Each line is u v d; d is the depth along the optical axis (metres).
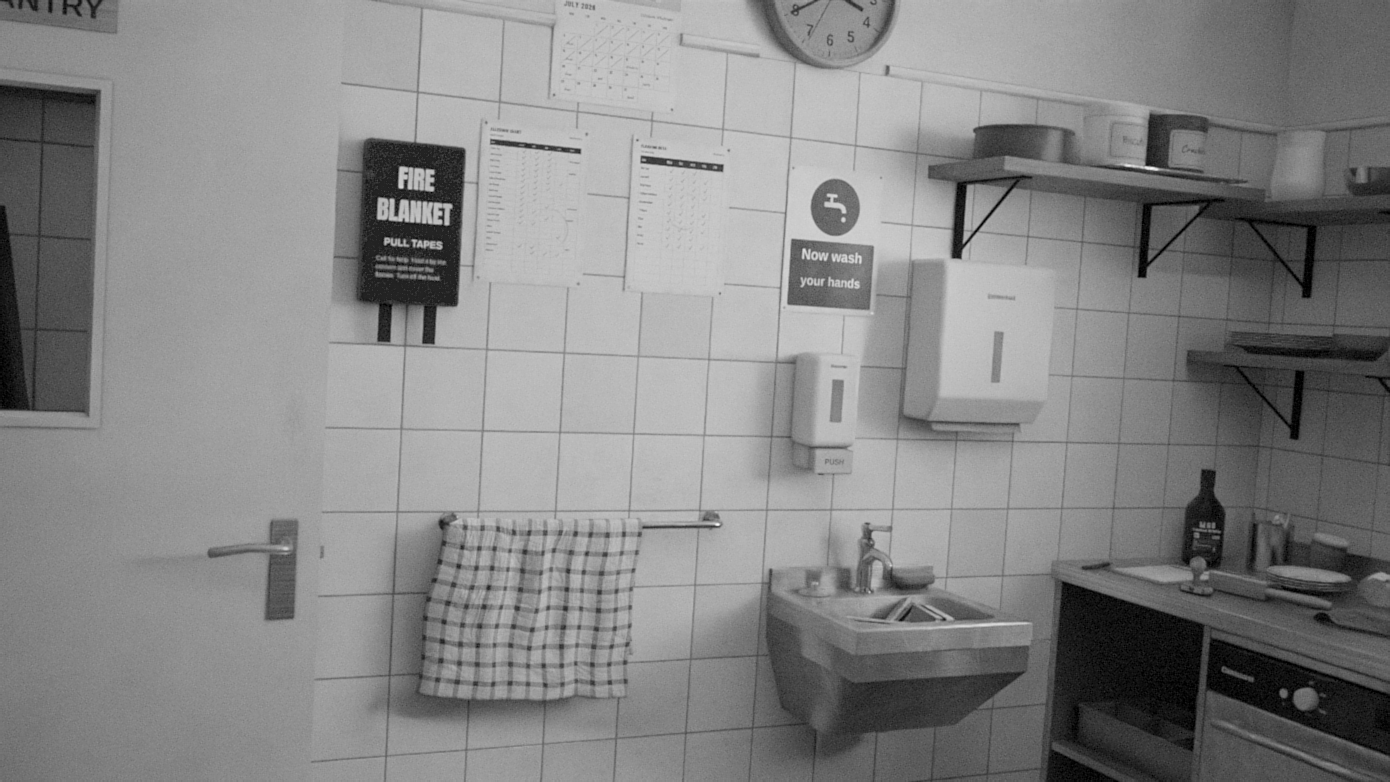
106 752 2.161
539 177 2.586
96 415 2.113
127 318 2.125
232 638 2.228
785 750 2.912
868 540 2.876
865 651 2.545
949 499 3.034
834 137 2.844
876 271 2.906
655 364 2.719
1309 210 2.943
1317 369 2.912
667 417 2.738
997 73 2.998
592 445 2.677
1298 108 3.325
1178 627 3.317
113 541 2.142
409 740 2.572
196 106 2.141
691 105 2.706
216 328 2.180
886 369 2.940
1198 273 3.281
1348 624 2.578
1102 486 3.210
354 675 2.520
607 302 2.667
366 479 2.501
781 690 2.869
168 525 2.173
